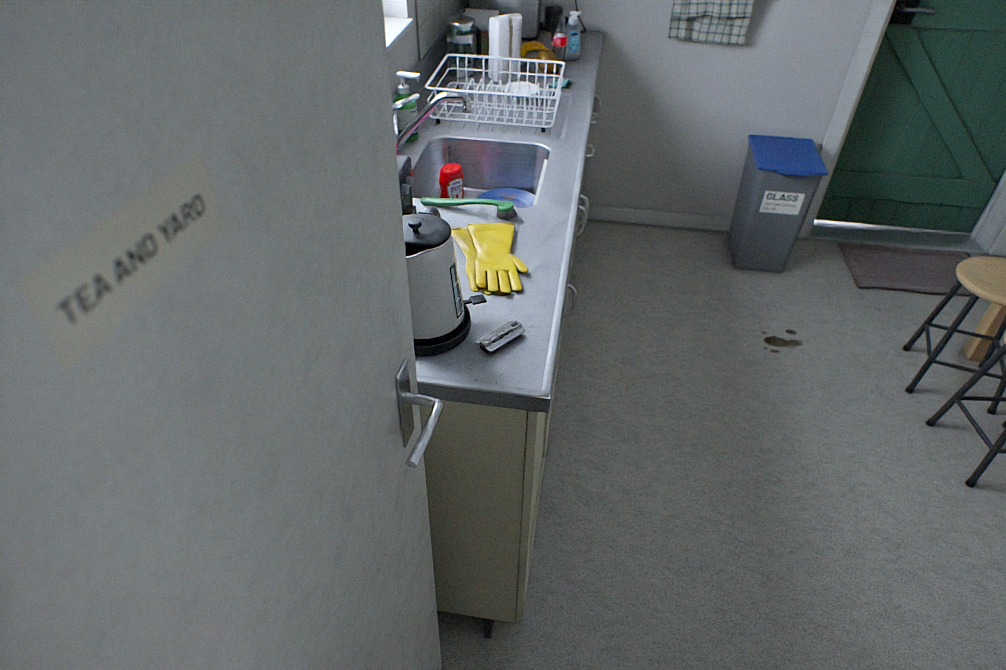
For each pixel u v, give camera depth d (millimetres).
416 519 1190
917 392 2505
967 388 2224
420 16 2207
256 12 491
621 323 2784
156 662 497
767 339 2723
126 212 395
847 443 2303
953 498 2137
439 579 1606
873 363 2625
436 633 1544
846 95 2888
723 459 2235
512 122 2121
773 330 2770
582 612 1814
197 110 443
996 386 2540
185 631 527
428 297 1186
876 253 3231
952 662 1741
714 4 2684
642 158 3210
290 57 544
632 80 2990
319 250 648
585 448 2257
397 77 2066
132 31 380
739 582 1893
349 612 909
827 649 1756
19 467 352
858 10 2697
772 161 2810
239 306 527
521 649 1734
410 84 2156
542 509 2065
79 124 355
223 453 538
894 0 2660
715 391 2484
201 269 473
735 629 1789
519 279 1424
